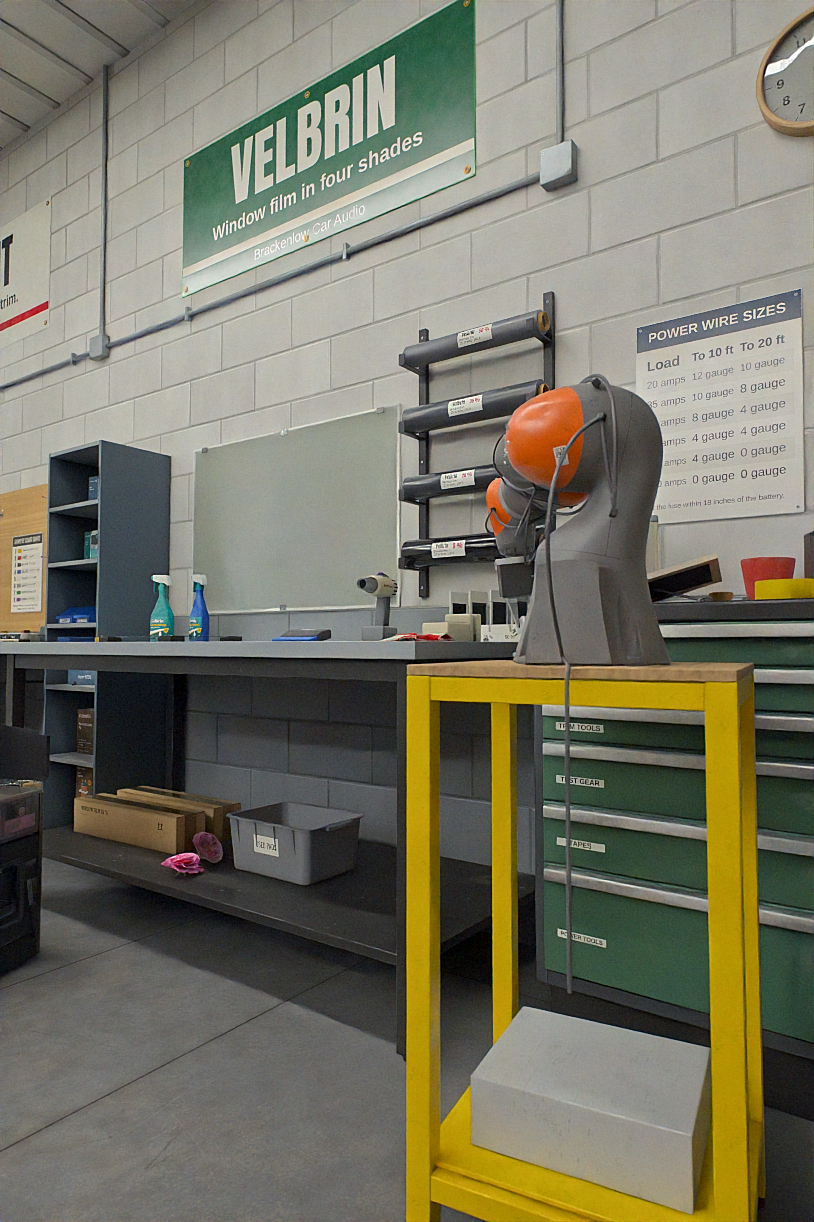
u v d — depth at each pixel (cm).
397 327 266.7
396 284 267.6
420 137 263.2
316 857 215.9
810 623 138.6
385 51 273.8
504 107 244.5
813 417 189.1
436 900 113.4
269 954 221.8
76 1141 138.9
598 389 117.5
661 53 215.1
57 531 335.1
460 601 236.1
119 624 315.3
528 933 229.0
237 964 214.9
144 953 222.6
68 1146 137.5
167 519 335.6
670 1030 160.4
